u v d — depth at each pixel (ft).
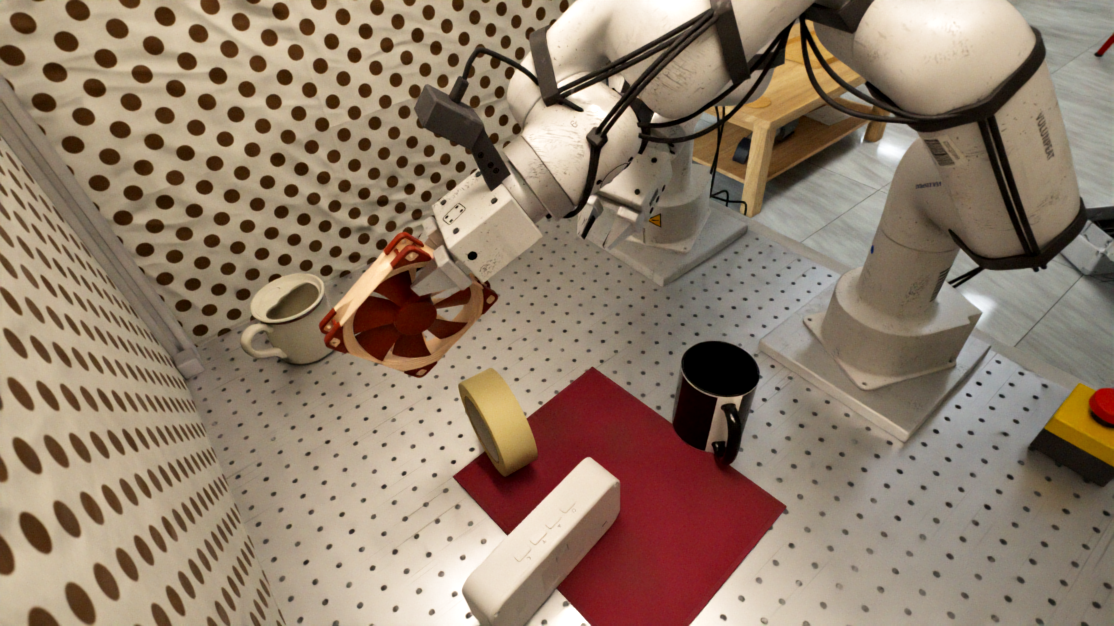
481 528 2.004
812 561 1.833
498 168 1.550
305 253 2.907
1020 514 1.887
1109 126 8.801
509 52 3.062
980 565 1.782
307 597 1.878
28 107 1.985
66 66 1.994
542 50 1.503
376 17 2.555
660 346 2.557
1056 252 1.508
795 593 1.768
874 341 2.154
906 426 2.095
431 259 1.627
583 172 1.538
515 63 1.465
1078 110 9.232
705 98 1.470
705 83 1.424
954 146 1.293
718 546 1.882
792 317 2.540
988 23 1.136
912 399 2.178
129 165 2.254
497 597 1.564
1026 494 1.934
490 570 1.617
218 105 2.343
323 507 2.112
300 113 2.557
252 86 2.386
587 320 2.714
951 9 1.164
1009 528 1.857
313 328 2.556
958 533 1.859
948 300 2.199
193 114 2.304
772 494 2.009
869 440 2.132
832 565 1.819
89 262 2.113
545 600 1.813
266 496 2.164
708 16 1.314
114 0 1.987
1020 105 1.216
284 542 2.024
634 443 2.192
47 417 1.022
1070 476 1.967
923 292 2.037
